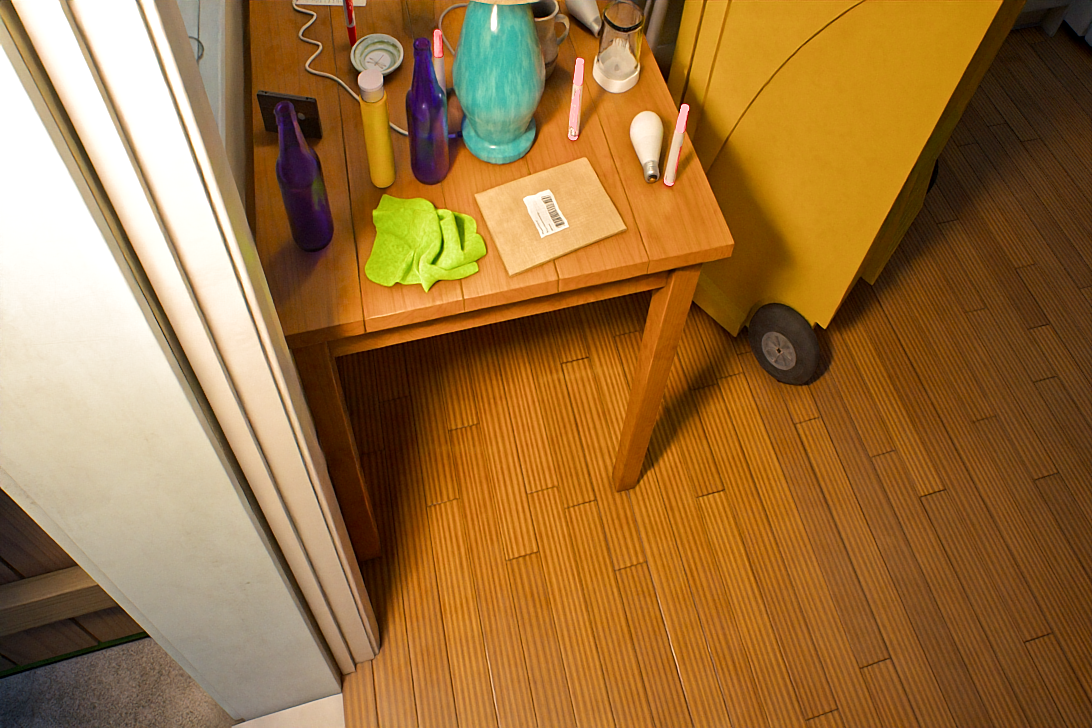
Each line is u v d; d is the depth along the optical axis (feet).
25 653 4.727
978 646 5.445
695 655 5.283
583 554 5.596
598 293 4.039
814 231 5.494
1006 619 5.559
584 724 5.012
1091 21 8.964
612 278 3.764
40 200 1.804
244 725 4.858
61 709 4.844
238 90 4.291
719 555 5.661
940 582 5.668
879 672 5.306
